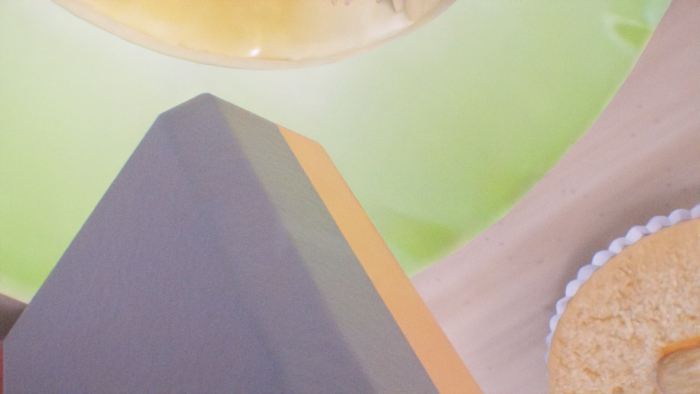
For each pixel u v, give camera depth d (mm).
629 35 166
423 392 50
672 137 267
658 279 265
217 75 176
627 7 165
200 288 57
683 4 253
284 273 54
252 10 179
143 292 61
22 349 70
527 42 168
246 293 54
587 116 168
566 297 272
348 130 174
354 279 57
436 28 170
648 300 266
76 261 69
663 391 268
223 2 180
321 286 54
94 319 64
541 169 171
